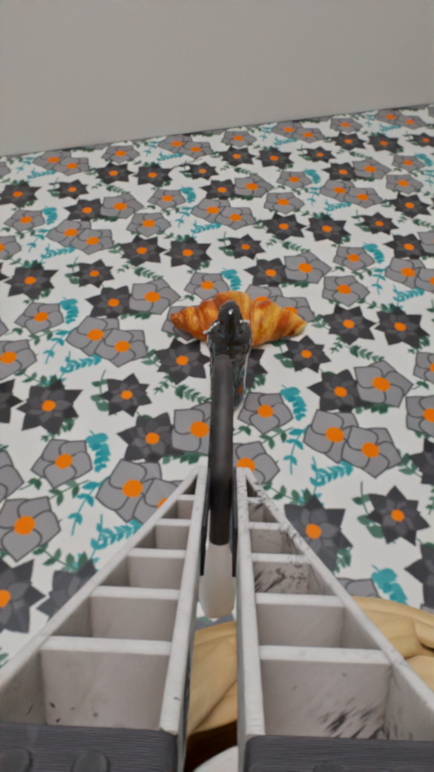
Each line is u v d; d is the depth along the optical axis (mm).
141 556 113
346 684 85
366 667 84
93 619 100
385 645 88
